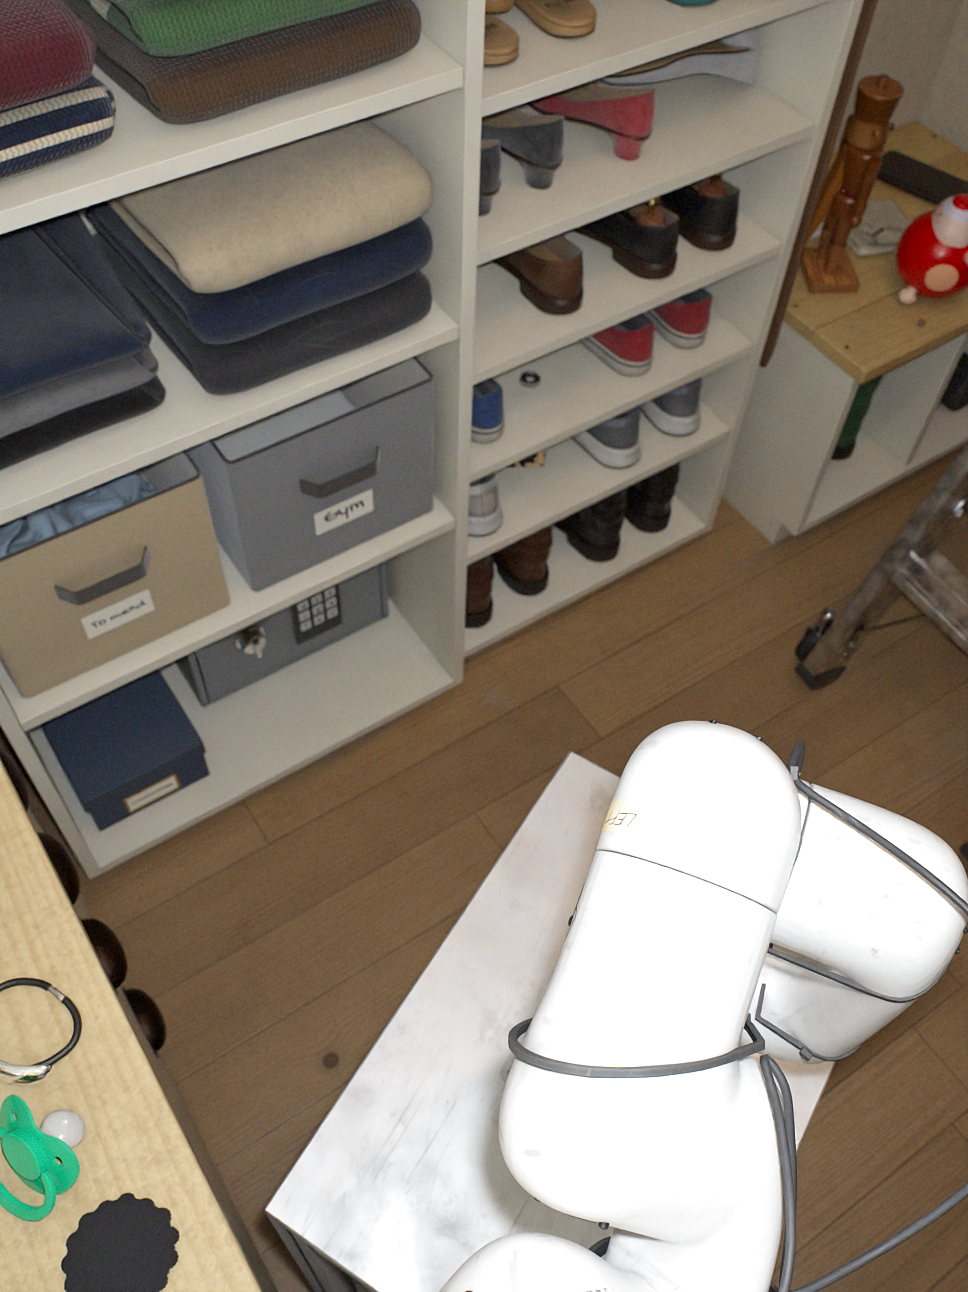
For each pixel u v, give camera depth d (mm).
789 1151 441
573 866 1046
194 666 1786
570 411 1703
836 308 1903
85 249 1231
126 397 1200
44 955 788
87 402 1160
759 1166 450
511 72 1217
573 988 454
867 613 1886
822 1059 677
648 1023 436
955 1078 1649
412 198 1192
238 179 1162
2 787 861
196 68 985
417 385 1410
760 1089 466
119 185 982
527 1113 440
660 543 2117
